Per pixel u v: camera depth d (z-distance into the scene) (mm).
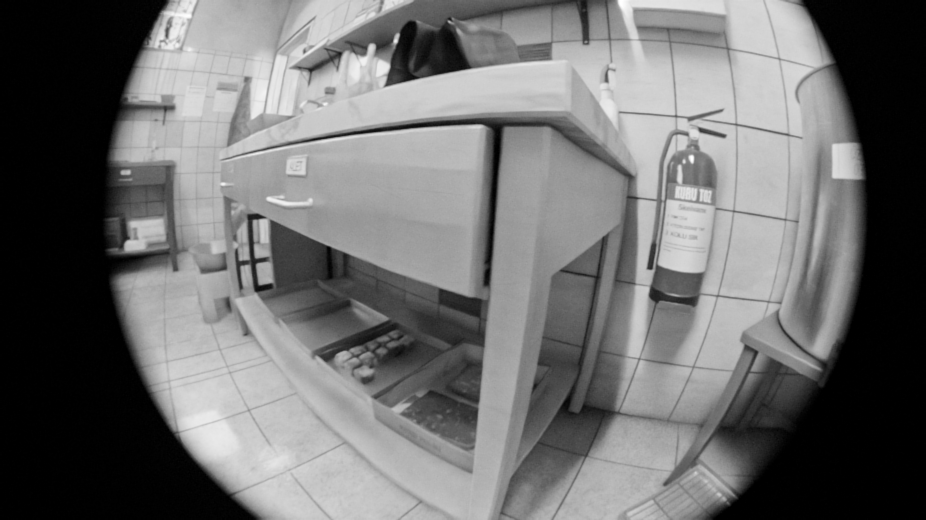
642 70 741
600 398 862
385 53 1304
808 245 311
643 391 781
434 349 926
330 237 328
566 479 551
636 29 727
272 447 488
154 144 1153
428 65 282
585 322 891
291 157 384
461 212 224
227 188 749
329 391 617
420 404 605
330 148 319
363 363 754
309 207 349
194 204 1849
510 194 224
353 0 1492
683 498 288
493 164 250
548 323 959
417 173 245
